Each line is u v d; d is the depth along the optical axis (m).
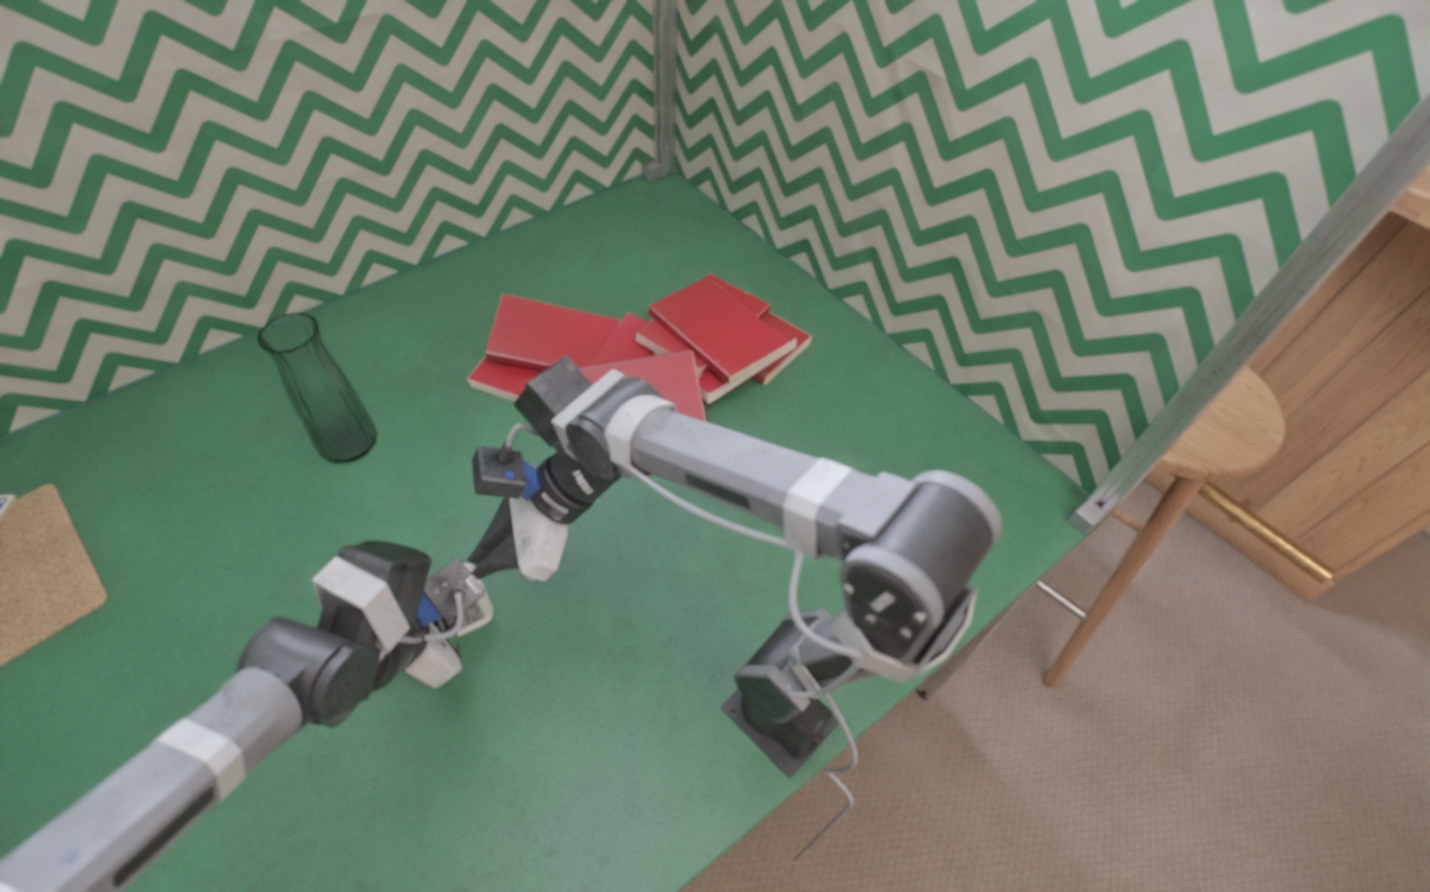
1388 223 1.207
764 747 0.739
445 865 0.674
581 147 1.251
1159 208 0.703
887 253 1.034
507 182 1.207
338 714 0.501
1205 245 0.685
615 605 0.839
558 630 0.819
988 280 0.913
